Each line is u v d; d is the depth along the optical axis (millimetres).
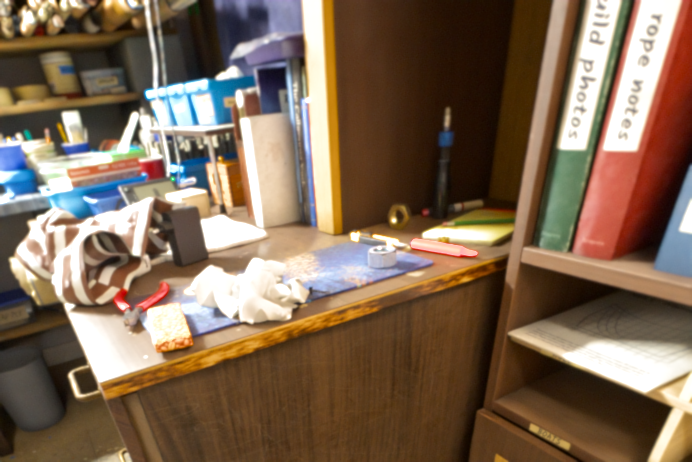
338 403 696
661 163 512
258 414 633
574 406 751
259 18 1255
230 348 548
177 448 596
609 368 601
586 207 558
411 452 850
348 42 715
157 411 556
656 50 447
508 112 897
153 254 832
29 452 1733
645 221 552
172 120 1264
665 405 730
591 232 561
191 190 1109
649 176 514
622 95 484
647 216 549
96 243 662
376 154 829
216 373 569
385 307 632
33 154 1466
